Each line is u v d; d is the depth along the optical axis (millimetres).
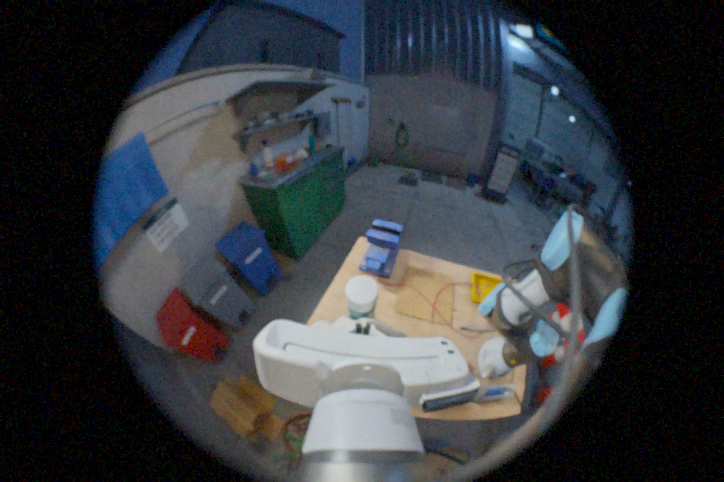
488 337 331
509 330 208
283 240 1484
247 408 444
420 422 561
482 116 2341
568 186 2645
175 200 661
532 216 2389
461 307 421
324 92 1779
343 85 2075
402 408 55
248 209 1384
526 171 3959
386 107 3086
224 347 837
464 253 1719
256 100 1011
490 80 1722
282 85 889
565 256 79
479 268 1542
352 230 2032
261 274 1221
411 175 3420
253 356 887
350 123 2717
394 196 2680
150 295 450
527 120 5337
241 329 1040
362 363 93
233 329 1021
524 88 4116
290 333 132
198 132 668
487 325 354
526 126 5619
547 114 4065
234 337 968
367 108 3149
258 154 1215
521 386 174
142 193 342
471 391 75
